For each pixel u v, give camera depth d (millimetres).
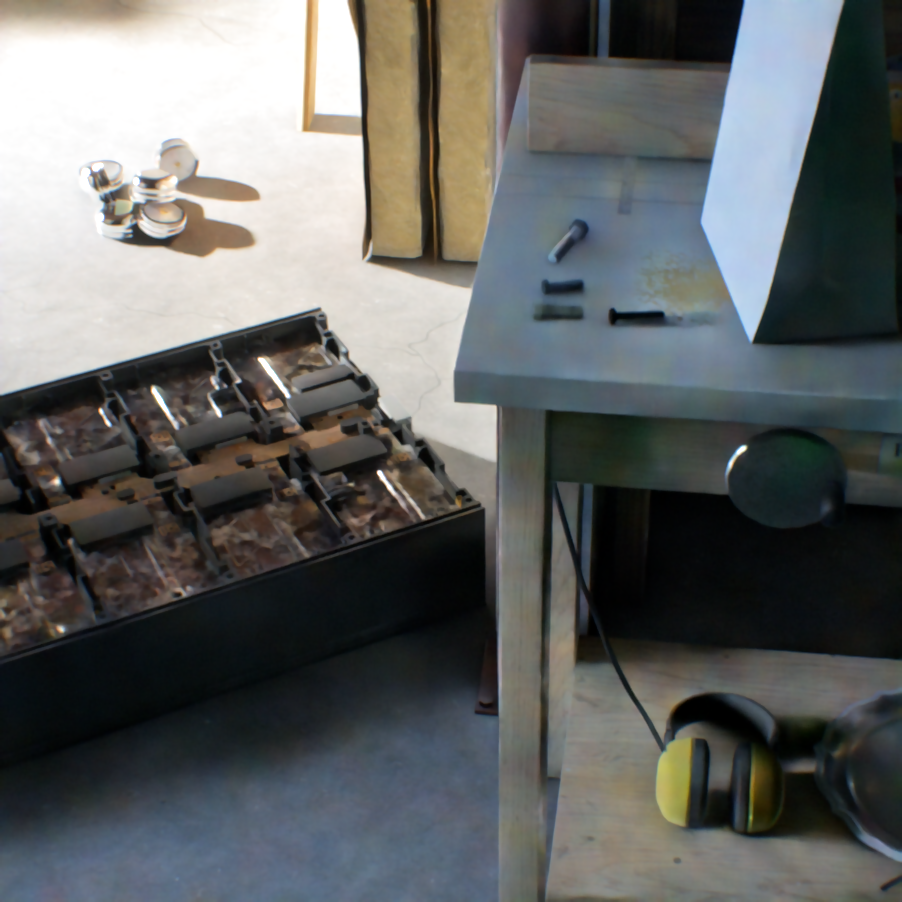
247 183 3482
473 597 2590
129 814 2333
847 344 1539
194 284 3229
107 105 3715
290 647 2494
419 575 2526
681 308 1581
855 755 2133
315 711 2461
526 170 1757
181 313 3163
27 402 2731
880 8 1388
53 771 2389
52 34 3952
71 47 3906
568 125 1760
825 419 1500
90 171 3350
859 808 2069
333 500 2551
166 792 2359
